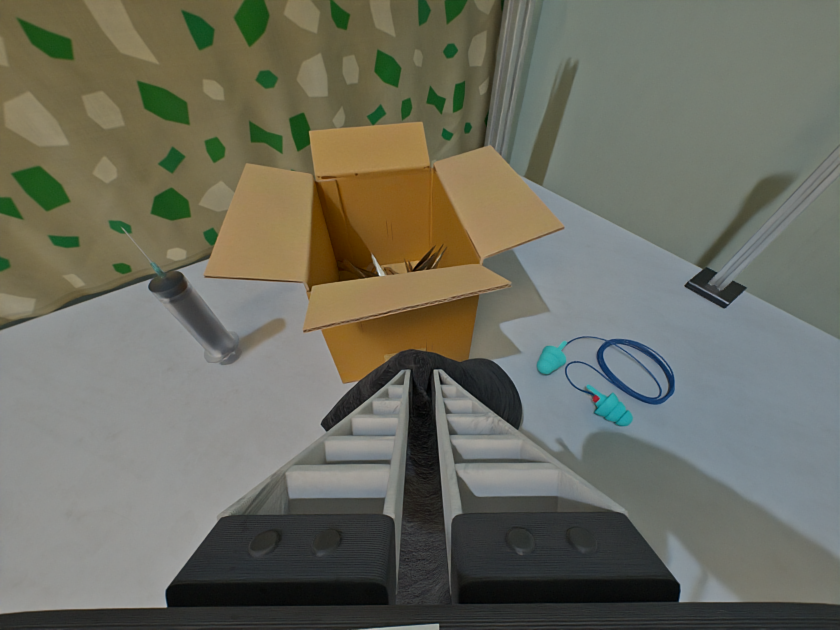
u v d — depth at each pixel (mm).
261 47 416
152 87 390
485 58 613
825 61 493
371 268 497
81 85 352
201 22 377
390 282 254
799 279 623
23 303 436
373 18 470
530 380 386
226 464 324
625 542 51
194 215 499
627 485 310
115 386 382
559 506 71
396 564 60
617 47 698
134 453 331
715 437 341
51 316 455
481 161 380
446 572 225
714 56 586
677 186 720
